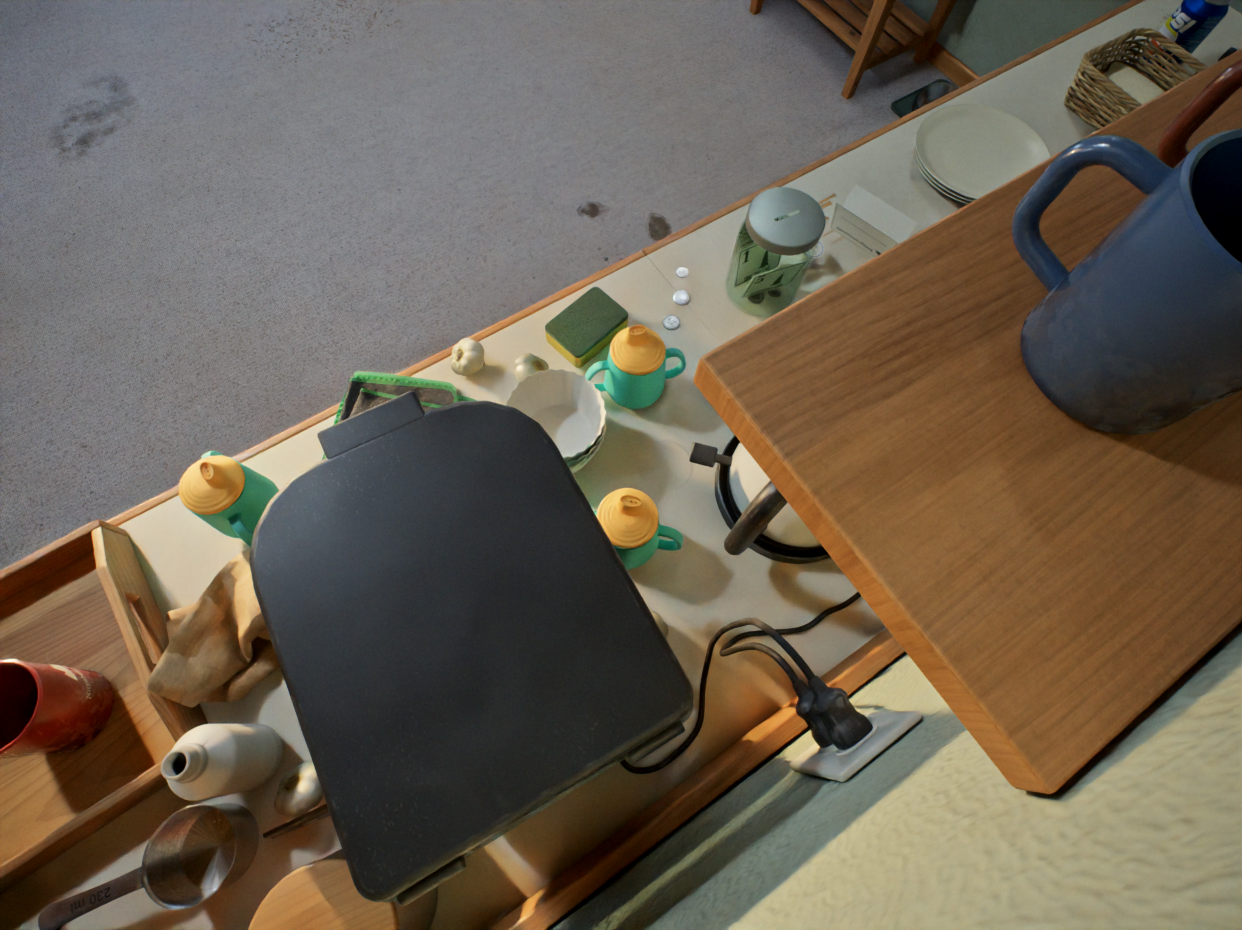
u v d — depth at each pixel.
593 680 0.356
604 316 0.815
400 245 2.014
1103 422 0.279
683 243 0.905
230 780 0.554
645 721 0.349
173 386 1.801
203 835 0.609
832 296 0.312
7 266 1.946
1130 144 0.240
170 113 2.213
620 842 0.555
